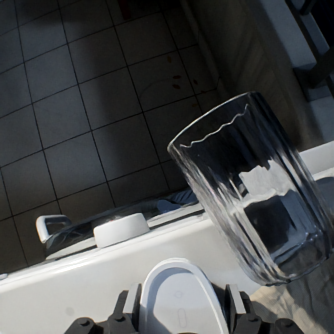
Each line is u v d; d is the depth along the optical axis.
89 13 1.111
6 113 1.085
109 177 1.068
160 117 1.081
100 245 0.265
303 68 0.522
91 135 1.077
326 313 0.205
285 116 0.606
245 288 0.208
